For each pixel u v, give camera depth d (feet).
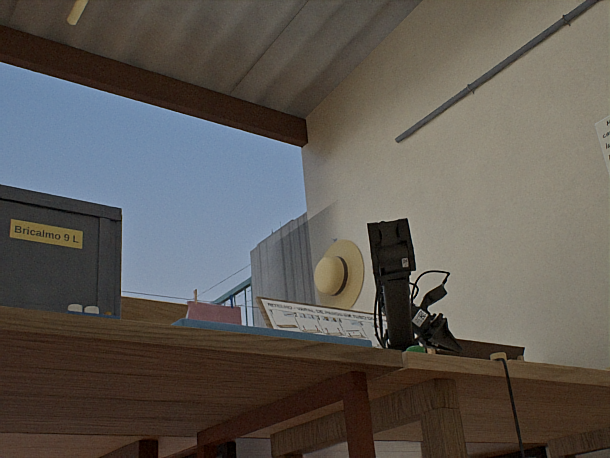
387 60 11.003
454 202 9.345
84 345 2.986
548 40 8.536
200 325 3.326
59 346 2.970
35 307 3.557
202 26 10.626
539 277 8.072
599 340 7.341
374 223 4.982
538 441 7.061
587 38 8.087
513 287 8.342
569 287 7.734
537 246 8.166
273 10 10.418
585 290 7.570
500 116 8.950
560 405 5.297
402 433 5.840
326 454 6.573
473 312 8.769
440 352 7.166
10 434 4.528
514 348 7.738
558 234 7.963
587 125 7.895
